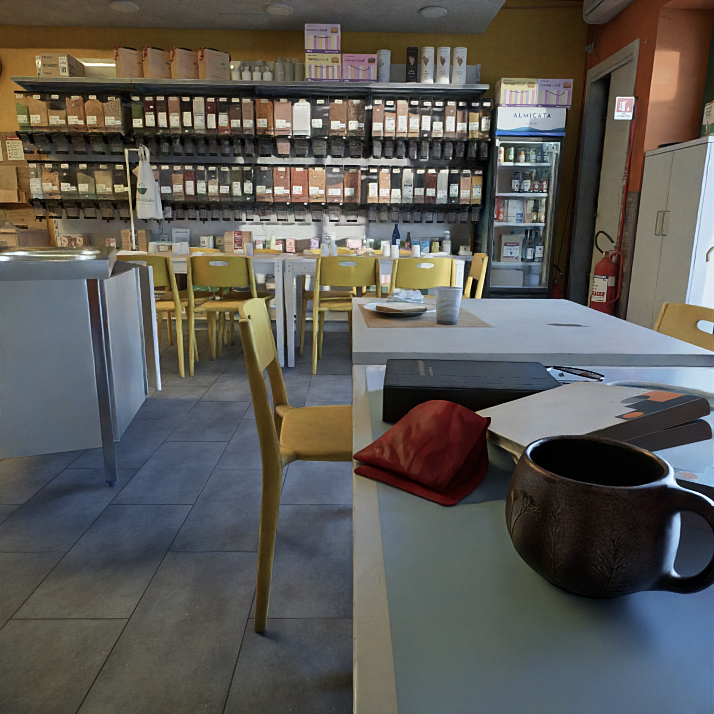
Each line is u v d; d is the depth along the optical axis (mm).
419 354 1064
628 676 301
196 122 4795
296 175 4992
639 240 4256
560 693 289
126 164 4839
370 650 318
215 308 3641
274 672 1271
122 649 1334
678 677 300
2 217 5453
